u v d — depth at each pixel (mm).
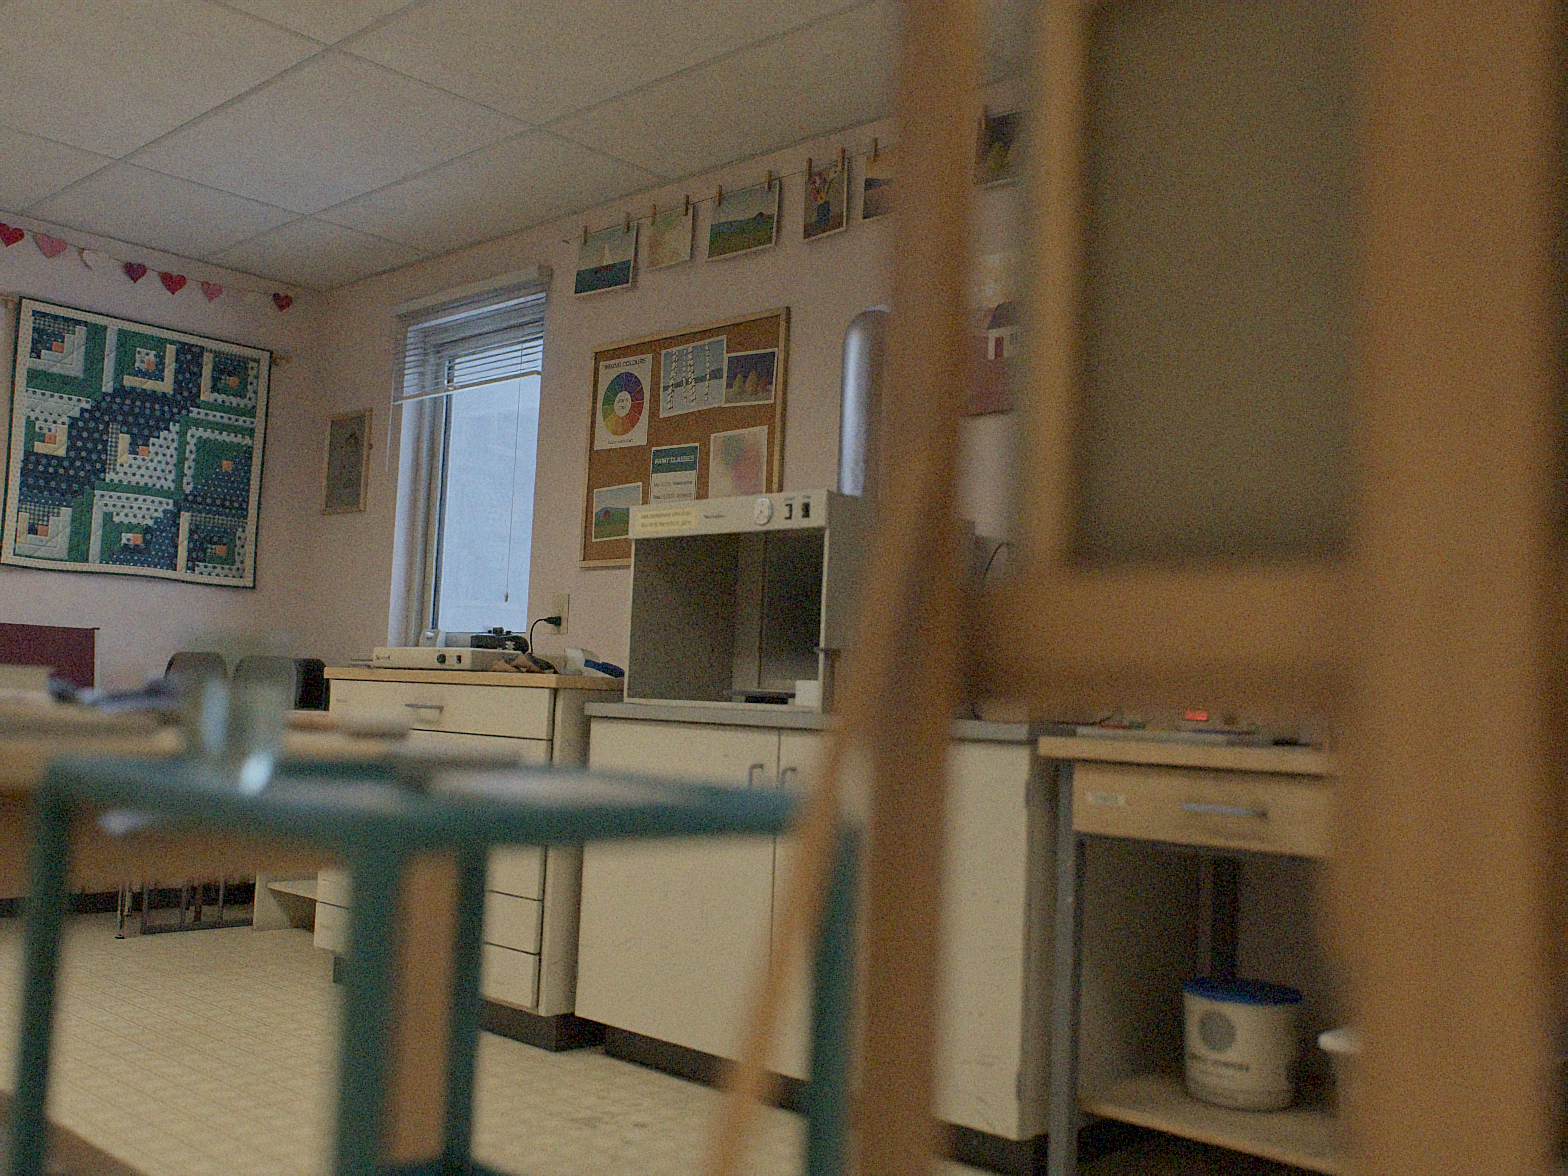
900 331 782
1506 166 580
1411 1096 577
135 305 5179
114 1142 2563
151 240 5126
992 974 2564
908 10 798
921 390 767
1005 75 3491
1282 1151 2256
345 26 3389
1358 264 682
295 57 3570
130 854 1270
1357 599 610
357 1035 722
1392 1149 580
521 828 798
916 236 779
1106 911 2724
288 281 5572
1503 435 572
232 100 3849
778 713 2948
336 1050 730
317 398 5663
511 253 4857
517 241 4840
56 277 4986
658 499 4223
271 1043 3311
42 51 3601
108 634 5089
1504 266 578
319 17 3349
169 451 5234
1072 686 744
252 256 5264
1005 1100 2524
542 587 4586
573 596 4476
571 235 4640
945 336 765
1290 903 2863
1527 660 559
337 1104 725
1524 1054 548
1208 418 734
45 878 1012
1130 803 2409
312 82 3715
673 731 3179
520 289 4805
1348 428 679
